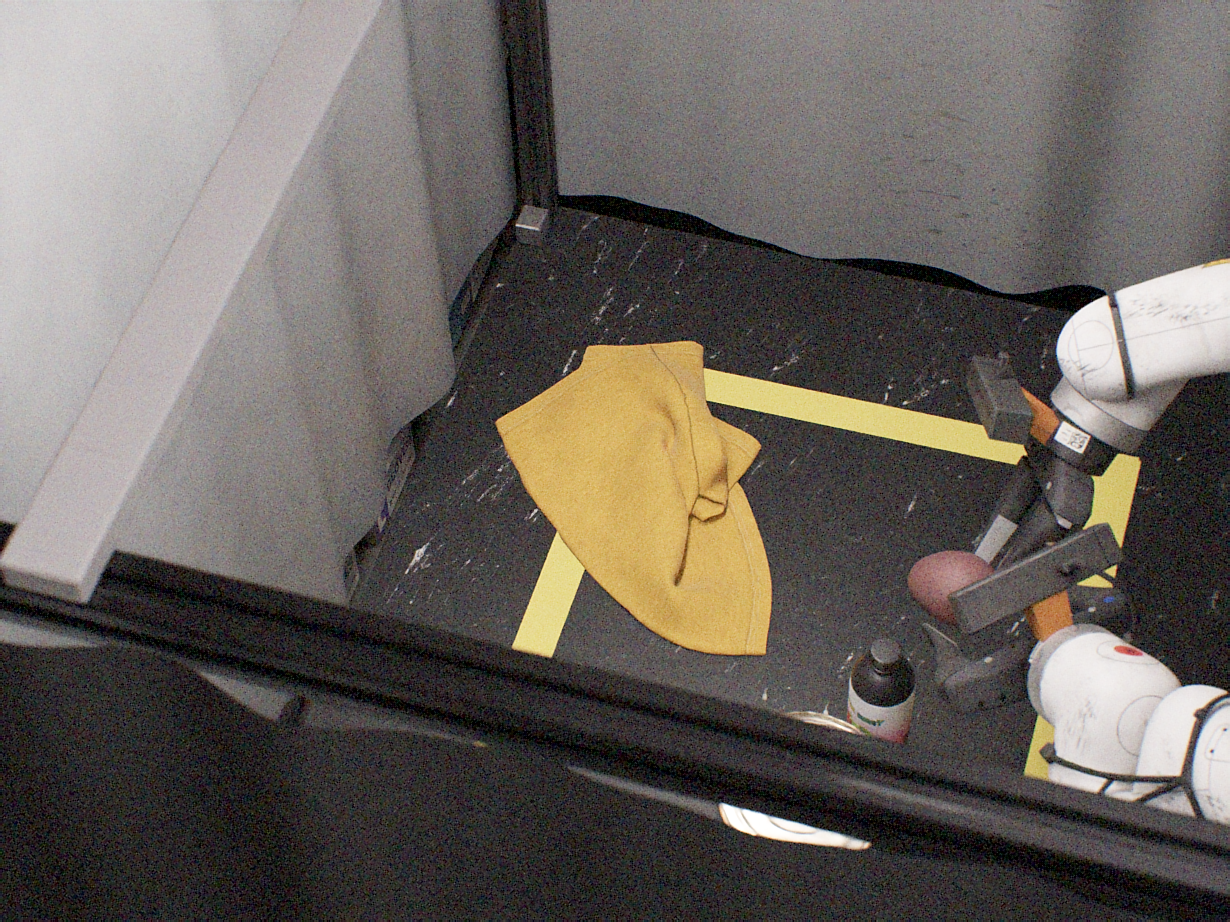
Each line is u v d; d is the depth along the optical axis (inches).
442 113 89.78
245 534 78.04
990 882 35.22
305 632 37.97
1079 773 65.18
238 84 69.54
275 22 70.55
